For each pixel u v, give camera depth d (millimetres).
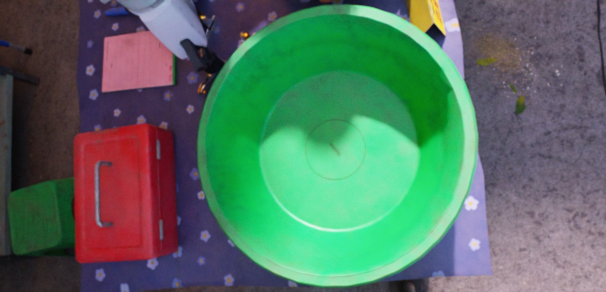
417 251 383
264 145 530
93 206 590
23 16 1807
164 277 620
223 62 609
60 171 1642
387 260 394
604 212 1108
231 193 472
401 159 480
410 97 472
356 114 501
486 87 1233
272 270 419
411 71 448
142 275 631
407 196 469
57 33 1735
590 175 1128
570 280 1112
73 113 1658
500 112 1214
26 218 1341
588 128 1142
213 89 463
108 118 683
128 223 570
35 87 1734
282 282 570
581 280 1104
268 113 532
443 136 428
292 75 515
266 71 496
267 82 506
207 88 638
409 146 479
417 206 439
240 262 589
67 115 1666
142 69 669
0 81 1582
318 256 445
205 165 455
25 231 1334
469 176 378
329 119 510
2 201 1507
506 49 1229
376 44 454
